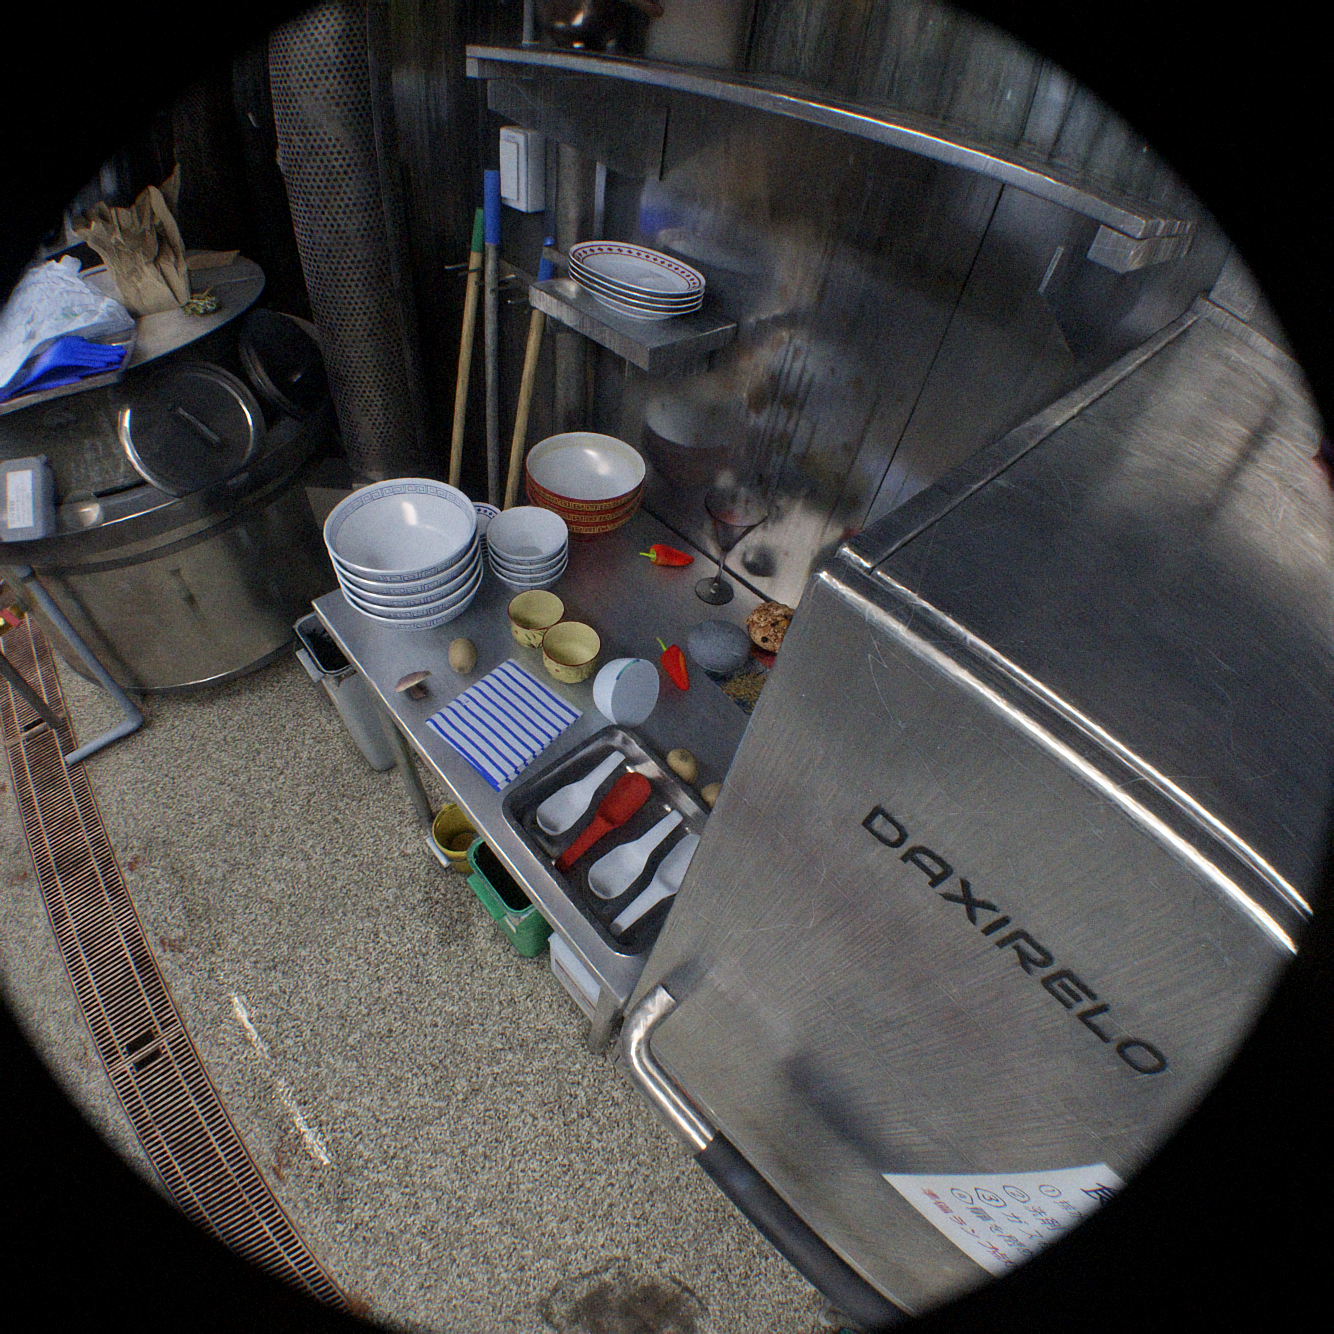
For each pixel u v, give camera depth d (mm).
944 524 187
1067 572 179
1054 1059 184
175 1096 1117
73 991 1203
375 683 886
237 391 1275
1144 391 288
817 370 795
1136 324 511
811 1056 333
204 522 1358
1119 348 532
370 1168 1097
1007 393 634
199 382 1219
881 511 826
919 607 166
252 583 1549
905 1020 242
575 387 1098
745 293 817
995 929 179
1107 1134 177
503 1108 1199
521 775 815
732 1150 437
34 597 1341
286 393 1385
